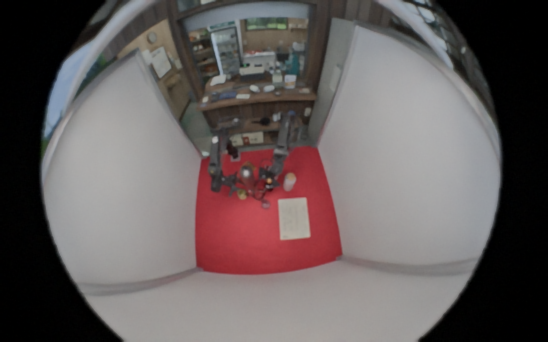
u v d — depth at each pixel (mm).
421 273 114
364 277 339
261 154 1172
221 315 217
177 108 2358
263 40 2439
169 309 154
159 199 549
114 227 213
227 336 115
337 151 846
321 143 1105
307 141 2155
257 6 666
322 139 1073
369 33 273
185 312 176
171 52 1672
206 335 99
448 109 98
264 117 1836
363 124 539
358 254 560
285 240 826
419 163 247
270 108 1789
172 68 1860
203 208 936
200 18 656
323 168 1095
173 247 549
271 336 130
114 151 274
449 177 122
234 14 724
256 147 2107
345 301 228
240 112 1781
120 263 163
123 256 197
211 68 2698
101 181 197
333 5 537
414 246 211
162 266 396
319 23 762
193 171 995
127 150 352
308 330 137
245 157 1160
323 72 1219
